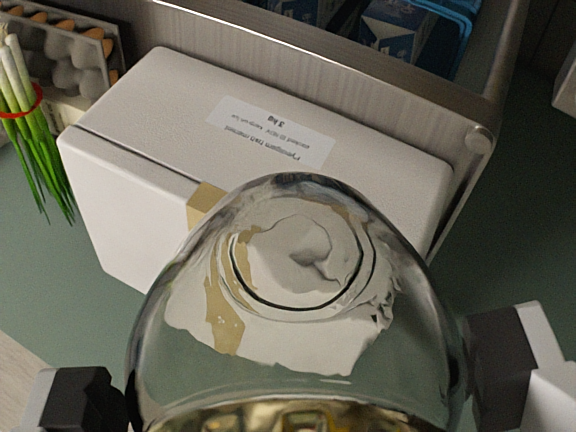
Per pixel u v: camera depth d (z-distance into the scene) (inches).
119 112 21.23
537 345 3.41
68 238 37.68
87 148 20.14
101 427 4.04
